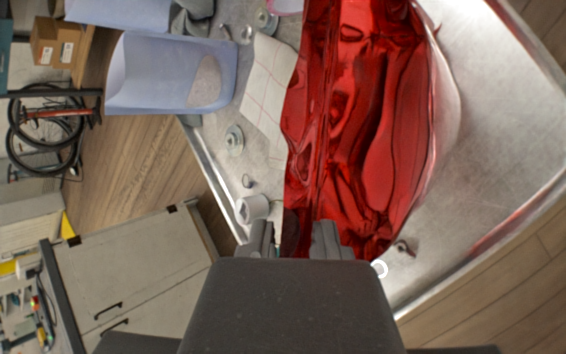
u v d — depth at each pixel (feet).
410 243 1.193
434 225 1.128
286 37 1.470
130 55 1.226
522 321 2.853
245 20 1.622
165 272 4.880
